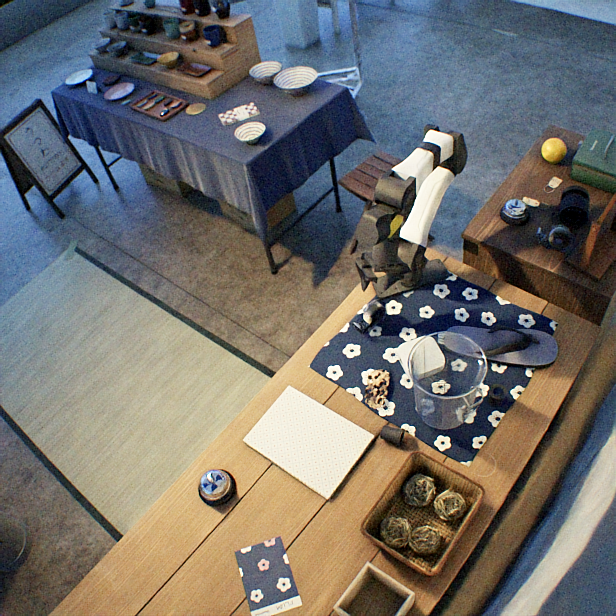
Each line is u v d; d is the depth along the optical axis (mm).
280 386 1302
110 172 3109
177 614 996
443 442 1152
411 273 1210
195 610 998
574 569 460
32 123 2868
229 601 1003
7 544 1734
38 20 5496
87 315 2567
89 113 2533
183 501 1150
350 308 1420
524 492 272
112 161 3096
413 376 1055
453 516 1020
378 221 1112
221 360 2290
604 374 92
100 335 2475
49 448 2125
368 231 1125
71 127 2788
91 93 2568
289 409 1246
